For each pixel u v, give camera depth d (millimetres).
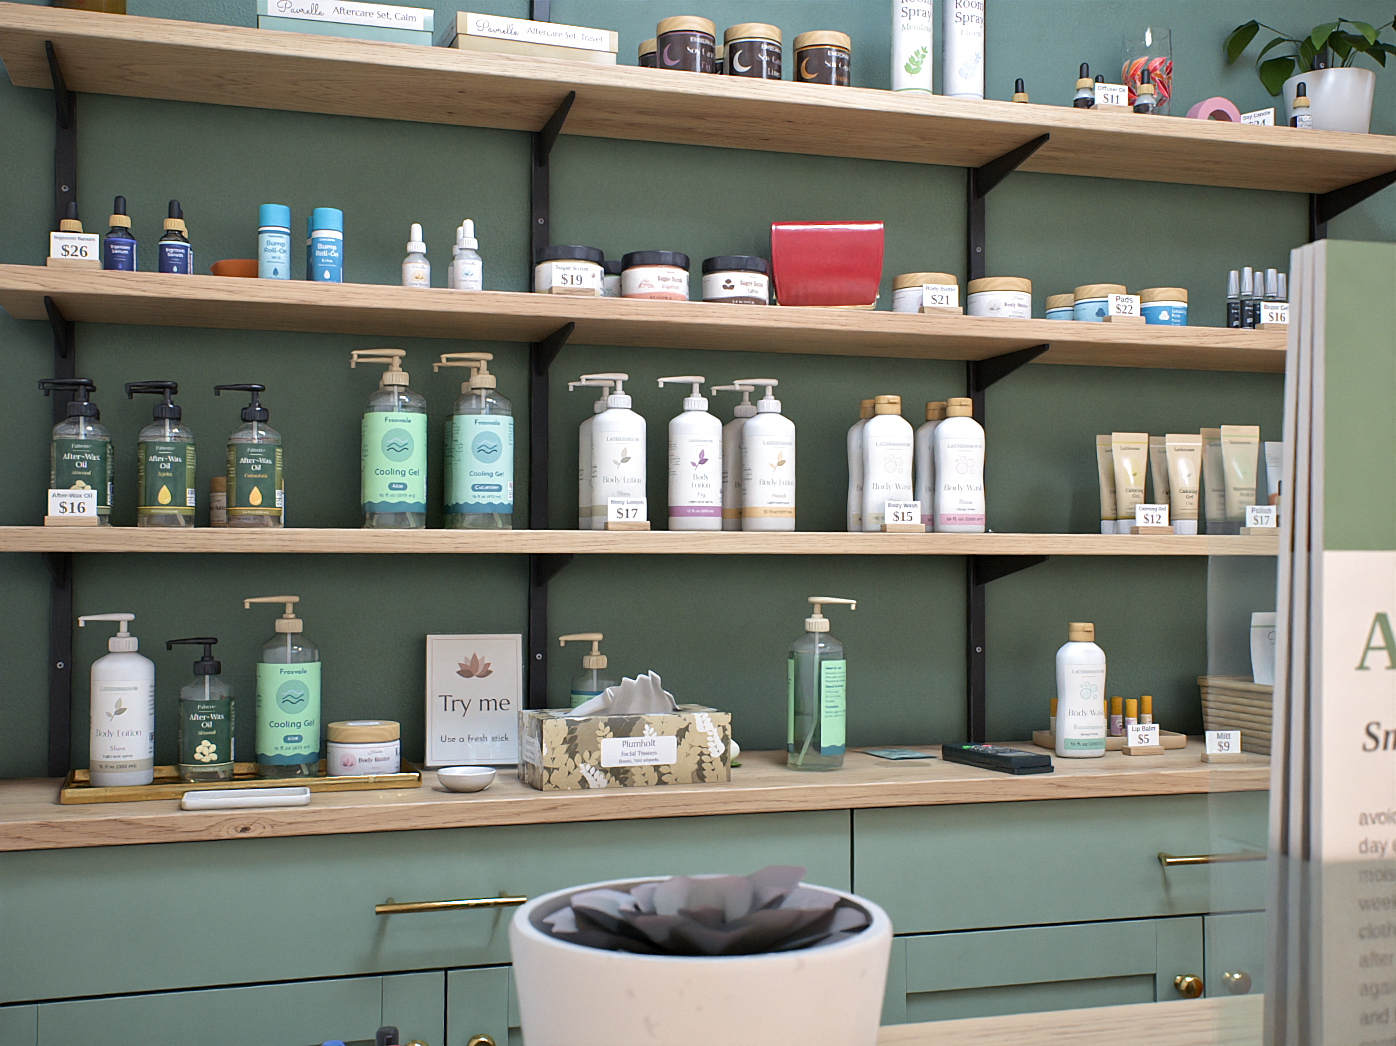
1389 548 369
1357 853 366
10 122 1998
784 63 2303
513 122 2127
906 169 2357
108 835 1685
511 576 2171
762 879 364
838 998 318
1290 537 375
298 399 2093
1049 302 2323
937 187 2371
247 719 2066
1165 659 2470
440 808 1788
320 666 1950
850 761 2143
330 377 2106
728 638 2261
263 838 1751
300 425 2093
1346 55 2386
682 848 1891
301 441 2093
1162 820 2083
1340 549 365
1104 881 2056
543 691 2165
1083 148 2258
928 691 2351
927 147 2252
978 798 1984
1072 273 2435
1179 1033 469
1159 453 2312
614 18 2230
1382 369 369
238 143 2078
